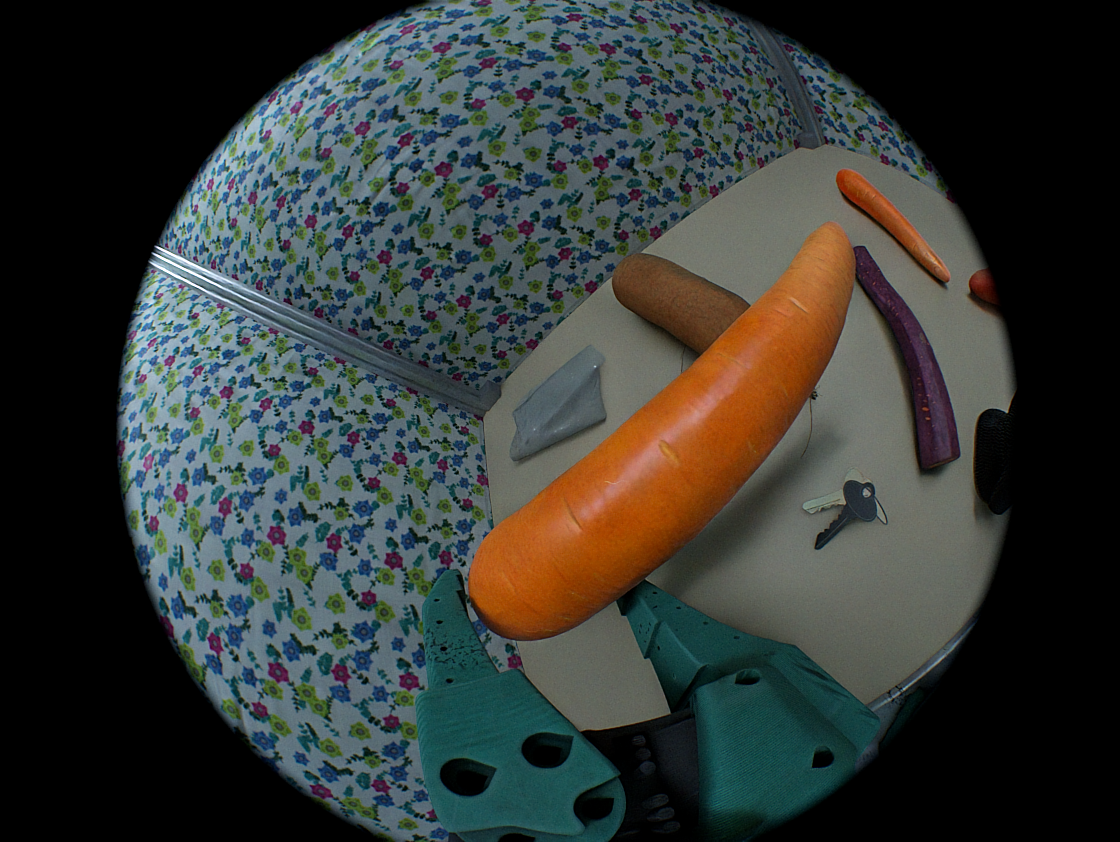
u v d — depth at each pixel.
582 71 0.078
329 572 0.137
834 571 0.082
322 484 0.175
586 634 0.182
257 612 0.056
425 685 0.130
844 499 0.086
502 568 0.057
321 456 0.187
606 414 0.251
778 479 0.130
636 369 0.242
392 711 0.088
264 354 0.153
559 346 0.343
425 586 0.204
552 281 0.306
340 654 0.096
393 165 0.126
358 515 0.193
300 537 0.130
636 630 0.061
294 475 0.152
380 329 0.278
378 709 0.081
